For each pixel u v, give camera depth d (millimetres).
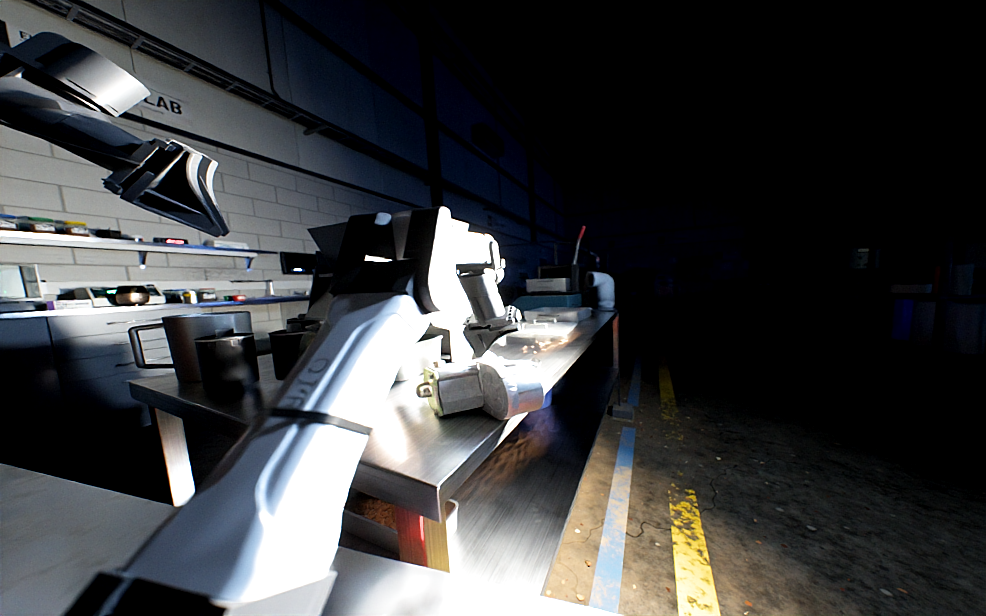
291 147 3017
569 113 9132
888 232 8529
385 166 4088
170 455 598
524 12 5990
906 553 795
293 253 2949
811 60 6985
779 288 9397
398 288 225
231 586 110
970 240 2442
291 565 126
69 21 1864
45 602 229
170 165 328
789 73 7519
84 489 363
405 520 292
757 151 9441
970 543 818
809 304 7434
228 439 1543
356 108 3686
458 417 381
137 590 118
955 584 713
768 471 1147
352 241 267
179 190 351
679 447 1331
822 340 3370
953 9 5931
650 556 812
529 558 651
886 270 8636
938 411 1587
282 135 2943
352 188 3636
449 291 275
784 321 4845
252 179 2721
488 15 6039
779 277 9365
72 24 1874
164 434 591
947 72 7507
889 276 8617
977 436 1338
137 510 324
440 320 606
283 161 2951
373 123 3912
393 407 420
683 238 10728
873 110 8373
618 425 1552
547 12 5977
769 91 8166
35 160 1760
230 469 143
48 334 1418
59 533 296
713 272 10461
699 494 1038
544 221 10228
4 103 275
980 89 7544
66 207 1853
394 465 282
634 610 680
